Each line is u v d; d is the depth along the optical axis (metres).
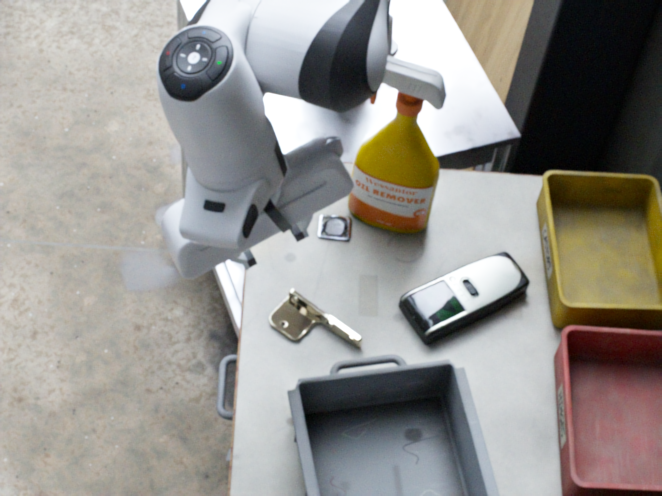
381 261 1.506
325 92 1.064
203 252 1.206
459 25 2.685
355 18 1.053
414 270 1.502
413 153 1.416
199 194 1.126
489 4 2.447
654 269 1.525
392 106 1.845
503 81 2.272
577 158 2.040
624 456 1.371
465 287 1.460
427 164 1.433
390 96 1.856
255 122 1.065
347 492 1.321
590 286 1.505
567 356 1.378
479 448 1.285
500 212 1.566
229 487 1.316
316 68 1.054
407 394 1.389
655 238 1.528
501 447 1.371
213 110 1.022
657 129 1.730
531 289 1.500
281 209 1.215
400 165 1.432
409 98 1.354
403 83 1.336
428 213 1.508
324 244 1.514
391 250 1.517
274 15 1.071
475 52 2.511
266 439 1.353
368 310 1.463
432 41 1.933
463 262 1.515
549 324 1.473
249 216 1.120
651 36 1.779
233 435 1.353
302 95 1.084
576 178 1.541
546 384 1.423
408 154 1.417
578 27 1.786
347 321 1.452
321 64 1.051
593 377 1.429
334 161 1.198
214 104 1.019
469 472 1.317
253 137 1.073
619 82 1.882
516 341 1.455
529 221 1.561
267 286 1.471
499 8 2.366
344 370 1.413
